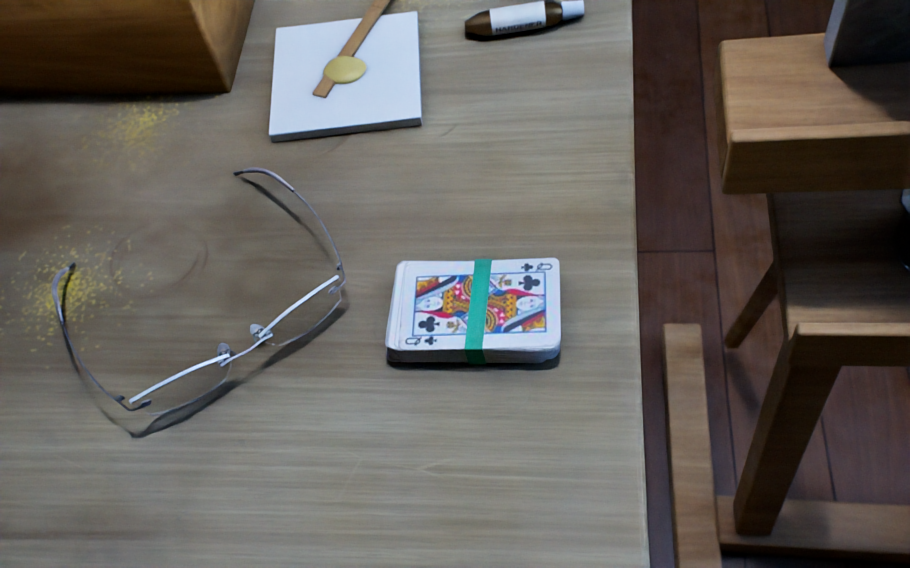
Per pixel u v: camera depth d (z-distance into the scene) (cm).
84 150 64.6
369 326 54.1
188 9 60.2
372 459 49.5
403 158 60.8
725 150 48.4
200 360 54.3
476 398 50.7
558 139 60.0
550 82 62.7
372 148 61.6
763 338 137.7
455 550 46.4
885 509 118.2
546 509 46.9
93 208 61.7
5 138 66.1
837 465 126.4
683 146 158.9
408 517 47.6
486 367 51.7
